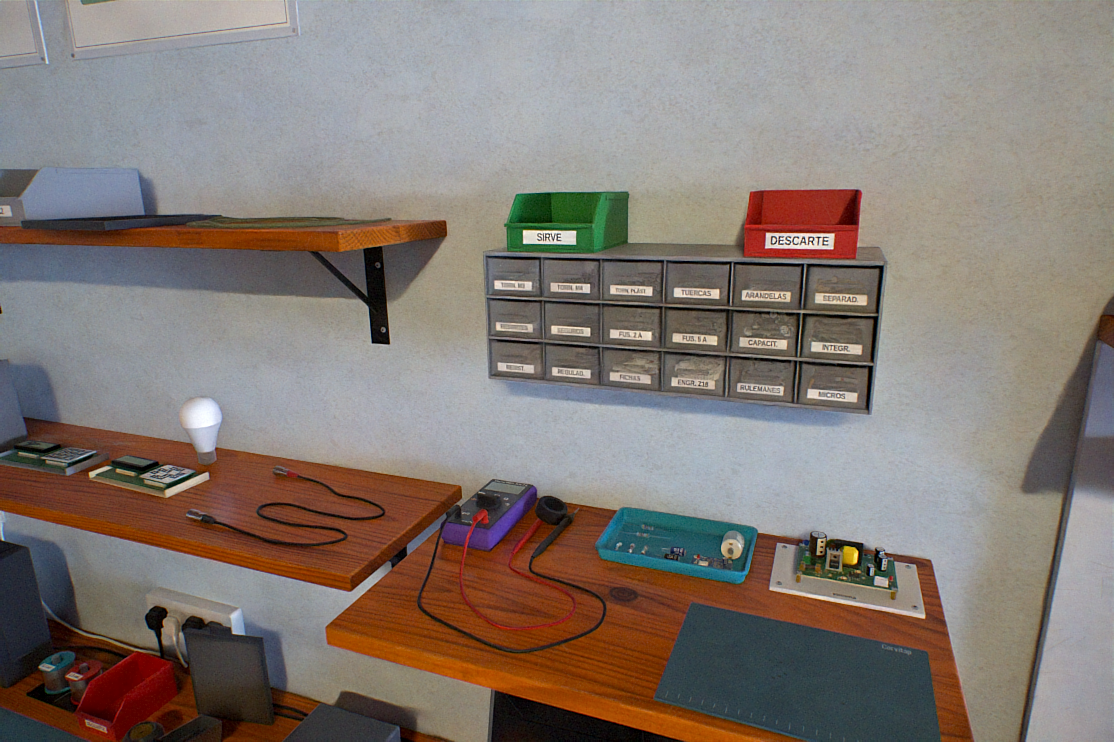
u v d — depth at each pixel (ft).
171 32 3.273
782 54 2.387
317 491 3.290
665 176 2.630
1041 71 2.143
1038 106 2.167
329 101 3.073
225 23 3.153
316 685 4.080
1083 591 2.406
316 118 3.118
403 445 3.403
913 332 2.456
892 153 2.342
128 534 2.980
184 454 3.773
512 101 2.772
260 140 3.258
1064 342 2.299
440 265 3.077
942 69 2.233
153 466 3.468
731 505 2.865
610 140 2.671
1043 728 2.571
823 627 2.235
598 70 2.622
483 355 3.113
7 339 4.316
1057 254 2.246
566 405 3.025
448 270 3.069
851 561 2.464
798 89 2.396
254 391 3.672
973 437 2.471
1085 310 2.256
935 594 2.403
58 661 4.175
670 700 1.914
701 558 2.613
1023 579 2.529
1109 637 2.413
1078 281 2.243
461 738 3.759
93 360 4.074
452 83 2.845
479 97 2.818
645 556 2.562
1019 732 2.672
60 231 2.854
